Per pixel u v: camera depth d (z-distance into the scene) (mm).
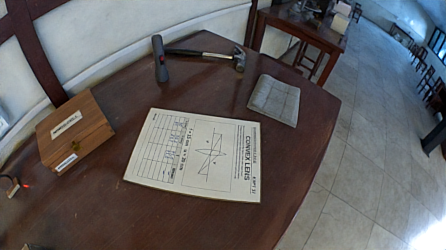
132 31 564
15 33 208
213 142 422
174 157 388
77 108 360
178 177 359
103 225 268
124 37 551
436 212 777
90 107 366
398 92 2297
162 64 504
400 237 775
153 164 371
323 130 474
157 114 461
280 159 408
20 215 202
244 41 1286
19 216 198
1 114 235
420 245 604
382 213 988
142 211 304
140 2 515
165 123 445
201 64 622
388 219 935
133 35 578
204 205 329
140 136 413
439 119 2034
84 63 473
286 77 618
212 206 329
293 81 607
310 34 980
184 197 335
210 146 414
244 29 1195
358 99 1951
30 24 237
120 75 559
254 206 333
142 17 561
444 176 1089
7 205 195
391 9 5307
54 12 295
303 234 963
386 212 986
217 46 713
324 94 581
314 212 1066
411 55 4831
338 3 1531
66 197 283
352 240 883
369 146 1469
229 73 600
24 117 332
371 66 2717
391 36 5975
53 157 277
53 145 286
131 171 353
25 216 208
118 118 444
